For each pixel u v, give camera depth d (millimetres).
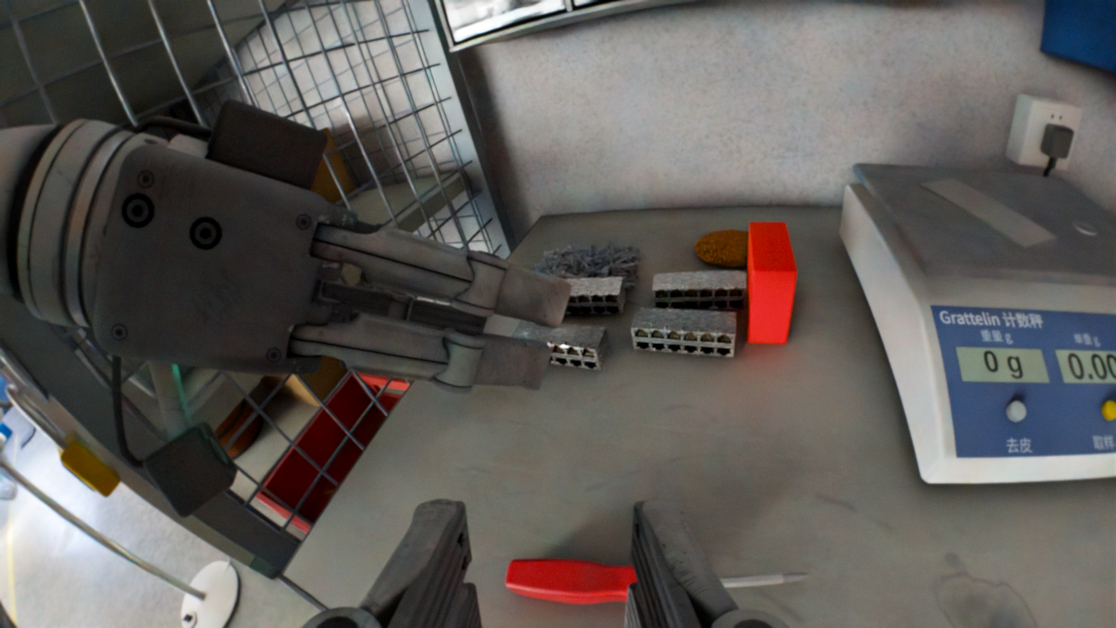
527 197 645
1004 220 215
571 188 609
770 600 176
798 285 375
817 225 454
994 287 203
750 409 280
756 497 227
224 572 1040
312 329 106
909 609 145
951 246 213
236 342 87
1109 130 237
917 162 401
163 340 73
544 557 229
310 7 288
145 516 1312
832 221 454
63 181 53
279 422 831
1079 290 172
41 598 878
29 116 235
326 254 104
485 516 260
